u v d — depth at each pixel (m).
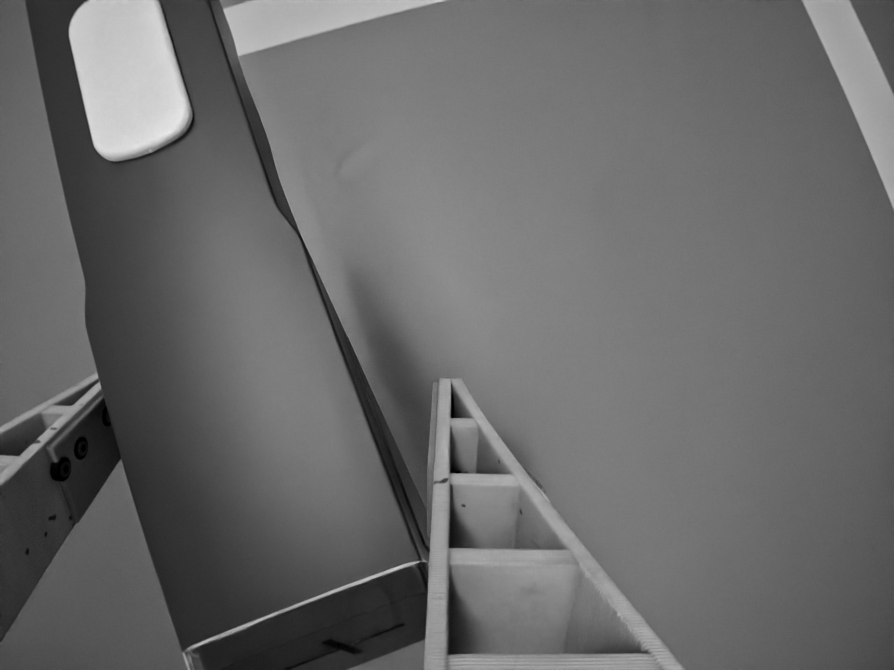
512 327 0.359
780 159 0.380
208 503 0.093
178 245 0.101
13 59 0.374
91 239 0.103
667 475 0.350
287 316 0.100
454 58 0.382
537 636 0.075
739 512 0.348
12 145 0.366
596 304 0.362
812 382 0.360
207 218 0.103
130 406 0.097
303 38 0.381
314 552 0.092
